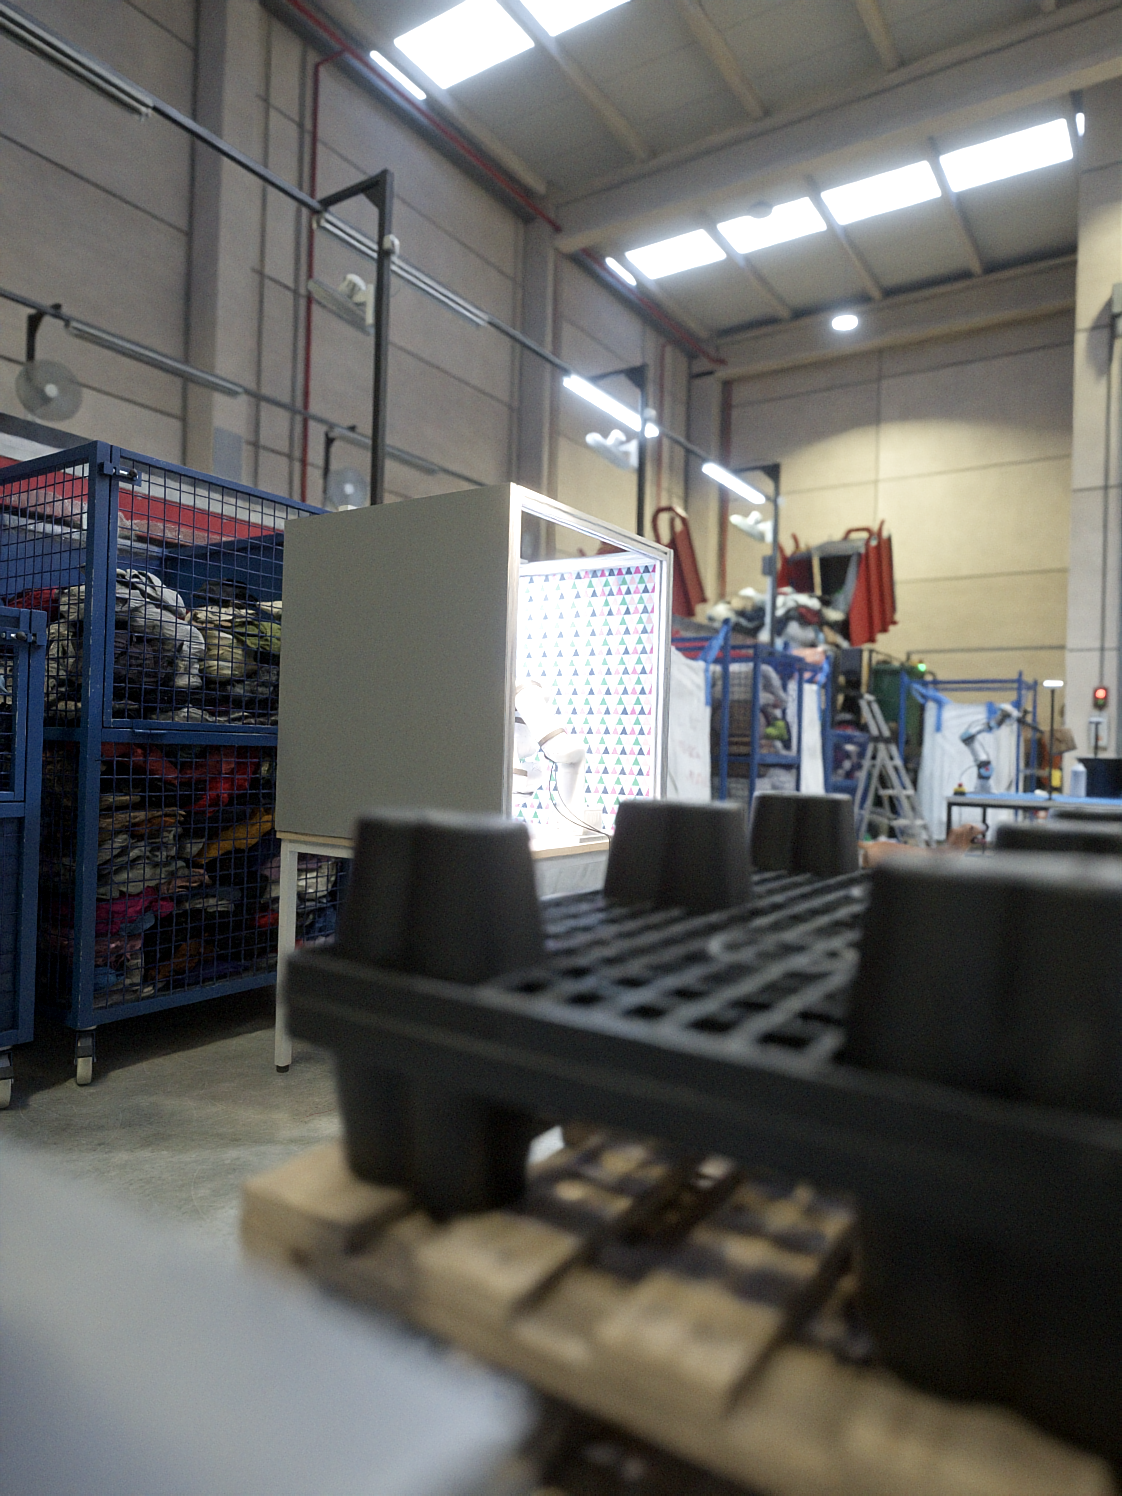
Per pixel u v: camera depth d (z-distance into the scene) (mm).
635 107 13175
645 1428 558
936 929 525
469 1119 702
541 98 13050
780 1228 717
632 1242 1139
